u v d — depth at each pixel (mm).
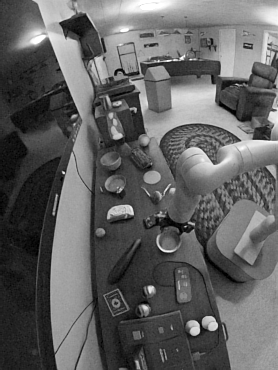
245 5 788
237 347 433
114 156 877
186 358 227
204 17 2036
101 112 917
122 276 468
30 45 210
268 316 496
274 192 1093
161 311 383
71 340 266
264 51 1907
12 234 161
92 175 1006
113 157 882
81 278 498
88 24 820
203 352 248
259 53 2087
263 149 229
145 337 286
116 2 1131
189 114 2294
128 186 765
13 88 184
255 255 598
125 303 405
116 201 717
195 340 288
